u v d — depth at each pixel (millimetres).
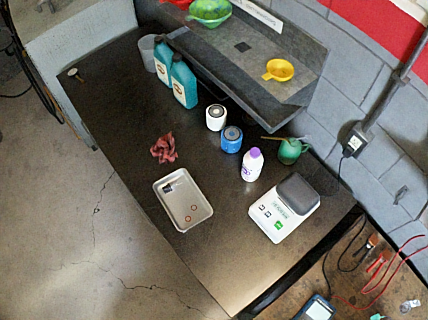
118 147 1153
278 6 851
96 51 1416
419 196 810
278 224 931
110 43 1440
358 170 1022
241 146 1151
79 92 1289
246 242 986
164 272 1783
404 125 727
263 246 979
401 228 969
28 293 1668
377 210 1046
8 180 2060
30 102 2419
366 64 723
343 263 980
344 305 909
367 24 636
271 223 939
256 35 987
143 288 1733
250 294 906
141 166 1115
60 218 1931
